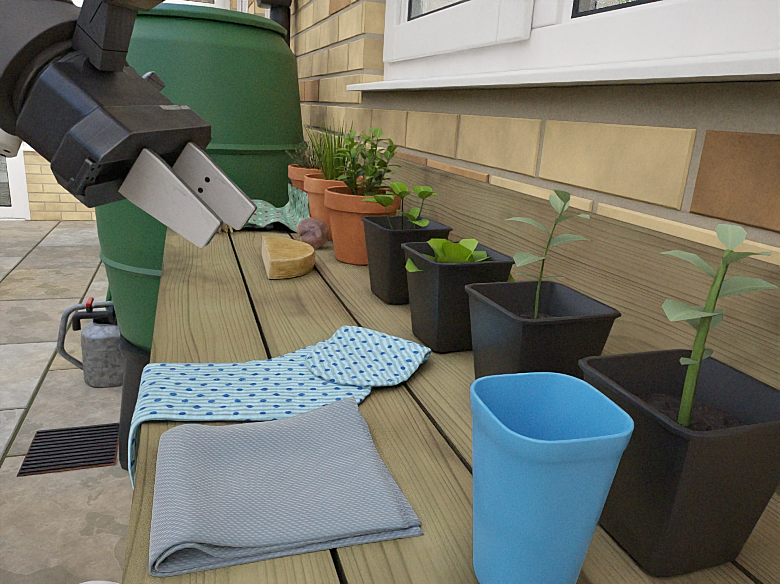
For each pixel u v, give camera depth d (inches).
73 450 69.99
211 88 54.87
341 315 26.19
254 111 57.40
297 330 24.11
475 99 32.59
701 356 12.14
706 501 11.31
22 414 77.65
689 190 18.92
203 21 54.73
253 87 56.98
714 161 17.87
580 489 9.95
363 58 52.19
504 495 10.15
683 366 14.27
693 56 20.86
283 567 11.75
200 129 15.52
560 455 9.51
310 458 15.07
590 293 22.12
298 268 31.35
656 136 20.01
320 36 67.76
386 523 12.81
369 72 52.71
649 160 20.35
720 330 16.73
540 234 25.13
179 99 54.36
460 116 34.43
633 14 23.49
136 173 13.66
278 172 60.57
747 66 15.12
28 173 186.05
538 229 25.26
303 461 14.93
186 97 54.40
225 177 15.47
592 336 16.75
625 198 21.70
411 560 12.15
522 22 30.07
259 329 25.05
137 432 17.40
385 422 17.46
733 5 19.23
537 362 16.42
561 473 9.70
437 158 37.79
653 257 19.05
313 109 72.97
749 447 11.01
